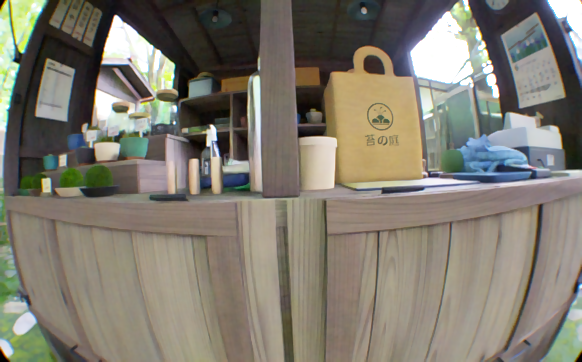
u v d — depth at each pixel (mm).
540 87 495
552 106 449
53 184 475
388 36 1847
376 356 276
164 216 281
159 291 293
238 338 274
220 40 1900
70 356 345
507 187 259
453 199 264
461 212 263
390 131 587
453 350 267
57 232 307
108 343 299
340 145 587
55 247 295
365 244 280
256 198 308
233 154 1829
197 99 1847
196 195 387
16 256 322
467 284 270
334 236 271
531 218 265
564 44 257
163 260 293
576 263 243
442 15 1069
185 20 1539
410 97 583
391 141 588
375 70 2183
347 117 587
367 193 309
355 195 293
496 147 452
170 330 291
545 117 504
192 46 1916
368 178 588
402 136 588
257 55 2211
